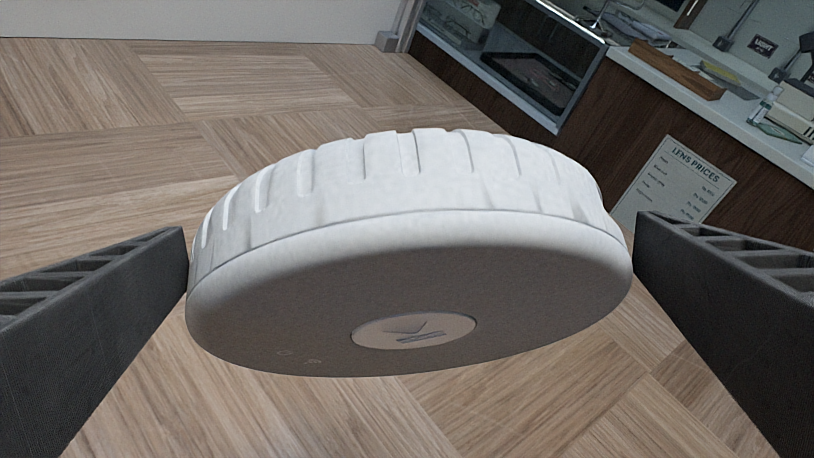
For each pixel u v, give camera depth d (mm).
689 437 491
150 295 112
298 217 97
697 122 1388
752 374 83
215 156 560
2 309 86
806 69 2740
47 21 606
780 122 1453
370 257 95
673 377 547
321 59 829
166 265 119
